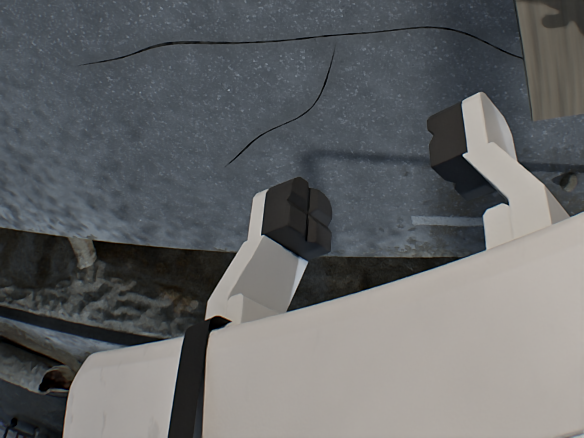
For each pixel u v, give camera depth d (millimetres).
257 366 119
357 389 100
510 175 119
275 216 161
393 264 3301
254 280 156
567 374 78
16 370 3553
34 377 3566
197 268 3459
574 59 687
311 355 112
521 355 85
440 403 88
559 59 691
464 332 95
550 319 86
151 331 3217
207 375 126
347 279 3249
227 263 3477
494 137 135
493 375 86
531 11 656
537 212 109
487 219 116
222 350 128
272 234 159
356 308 113
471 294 99
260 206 168
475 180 139
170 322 3194
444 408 87
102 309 3322
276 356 117
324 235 166
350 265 3311
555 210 111
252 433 107
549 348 83
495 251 102
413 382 94
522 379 82
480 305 96
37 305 3436
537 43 682
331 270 3304
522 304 91
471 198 145
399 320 105
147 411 130
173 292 3301
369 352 104
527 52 692
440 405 88
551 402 76
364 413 96
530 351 85
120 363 148
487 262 101
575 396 75
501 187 118
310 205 169
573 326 82
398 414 92
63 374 3817
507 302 93
